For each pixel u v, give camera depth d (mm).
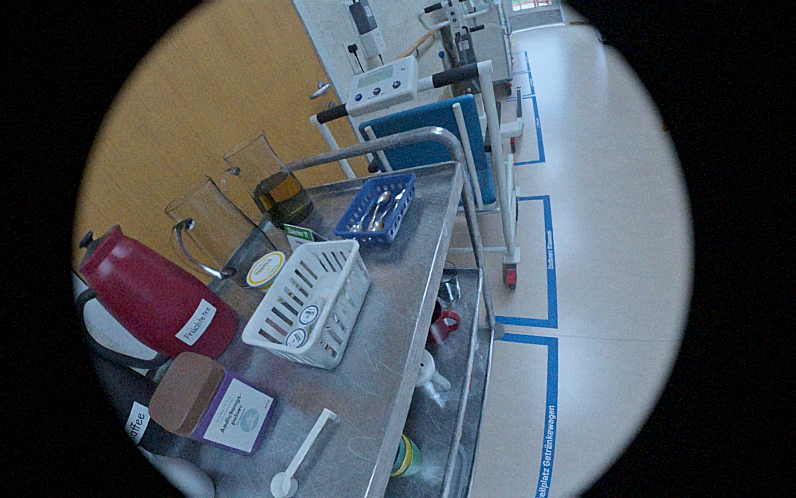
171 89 572
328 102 1088
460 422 496
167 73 557
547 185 1639
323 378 325
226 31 679
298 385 330
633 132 1658
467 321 654
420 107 810
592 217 1346
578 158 1697
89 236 292
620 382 831
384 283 394
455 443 470
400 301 361
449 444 490
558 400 885
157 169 564
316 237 510
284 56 876
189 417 225
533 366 999
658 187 1283
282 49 866
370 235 428
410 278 382
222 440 251
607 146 1666
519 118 2114
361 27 1259
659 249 1072
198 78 629
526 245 1398
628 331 928
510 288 1226
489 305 849
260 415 297
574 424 813
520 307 1185
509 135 1924
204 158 662
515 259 1163
